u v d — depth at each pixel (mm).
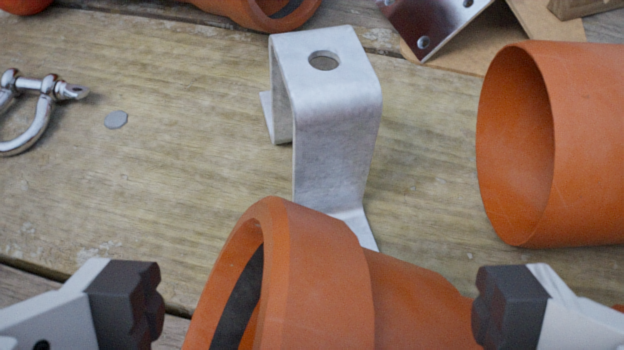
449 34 339
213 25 379
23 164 288
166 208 275
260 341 94
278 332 93
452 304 132
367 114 211
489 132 296
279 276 103
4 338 66
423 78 349
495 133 296
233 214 275
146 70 340
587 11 404
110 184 283
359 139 224
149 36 362
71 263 252
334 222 136
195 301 244
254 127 313
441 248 269
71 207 272
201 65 345
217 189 285
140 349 89
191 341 193
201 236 266
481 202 288
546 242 220
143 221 269
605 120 191
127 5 385
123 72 338
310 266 108
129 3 387
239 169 294
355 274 113
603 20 414
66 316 80
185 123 313
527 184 292
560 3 391
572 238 217
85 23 370
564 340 81
